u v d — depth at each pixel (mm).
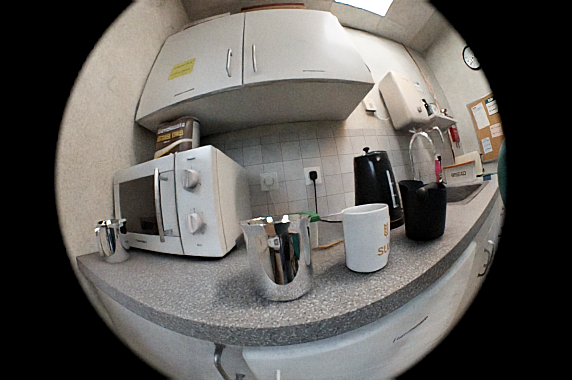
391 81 672
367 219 179
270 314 127
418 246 182
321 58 465
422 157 780
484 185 236
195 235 294
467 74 442
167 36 507
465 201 238
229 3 646
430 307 103
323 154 759
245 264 279
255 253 163
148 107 430
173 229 296
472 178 411
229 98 500
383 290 122
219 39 477
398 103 678
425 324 97
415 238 208
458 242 117
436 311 99
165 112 460
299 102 598
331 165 753
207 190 306
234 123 701
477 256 146
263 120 722
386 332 101
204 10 639
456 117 842
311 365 95
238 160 746
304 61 460
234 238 382
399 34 842
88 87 137
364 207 246
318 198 732
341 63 466
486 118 391
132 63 326
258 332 104
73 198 130
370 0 542
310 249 180
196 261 289
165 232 268
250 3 690
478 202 175
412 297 108
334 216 680
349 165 756
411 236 219
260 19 502
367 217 179
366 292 131
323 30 497
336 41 486
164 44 487
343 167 754
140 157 489
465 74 471
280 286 150
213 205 302
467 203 219
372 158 369
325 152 761
